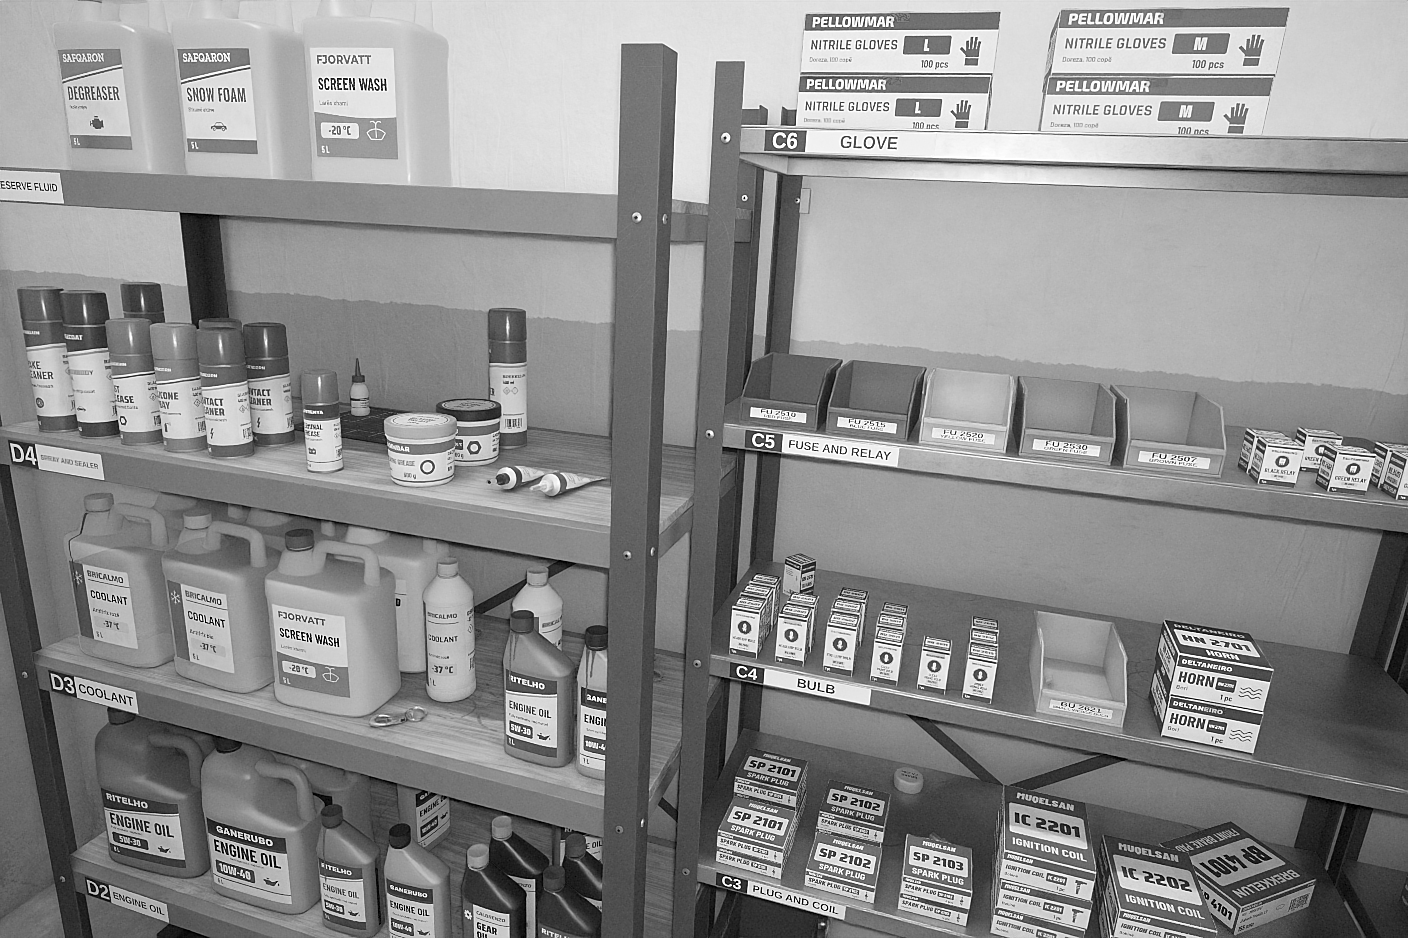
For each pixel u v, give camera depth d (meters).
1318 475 0.990
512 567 1.789
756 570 1.547
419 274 1.683
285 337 1.410
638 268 1.012
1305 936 1.254
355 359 1.776
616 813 1.222
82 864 1.663
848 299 1.452
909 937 1.250
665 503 1.248
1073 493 1.423
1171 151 0.914
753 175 1.432
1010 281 1.371
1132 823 1.481
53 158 1.879
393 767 1.332
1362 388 1.266
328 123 1.238
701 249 1.505
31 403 2.085
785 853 1.315
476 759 1.327
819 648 1.268
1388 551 1.294
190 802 1.603
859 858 1.318
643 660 1.153
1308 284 1.254
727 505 1.594
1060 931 1.192
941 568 1.520
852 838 1.369
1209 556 1.385
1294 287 1.260
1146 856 1.261
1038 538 1.458
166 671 1.526
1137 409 1.150
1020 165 1.300
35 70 1.834
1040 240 1.343
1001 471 1.048
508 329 1.441
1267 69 0.951
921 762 1.624
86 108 1.360
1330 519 0.956
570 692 1.332
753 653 1.225
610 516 1.180
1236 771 1.054
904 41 1.049
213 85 1.280
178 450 1.365
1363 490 0.953
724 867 1.327
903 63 1.055
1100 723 1.106
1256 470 0.990
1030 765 1.562
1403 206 1.198
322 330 1.783
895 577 1.549
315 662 1.400
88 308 1.365
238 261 1.802
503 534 1.165
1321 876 1.378
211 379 1.307
